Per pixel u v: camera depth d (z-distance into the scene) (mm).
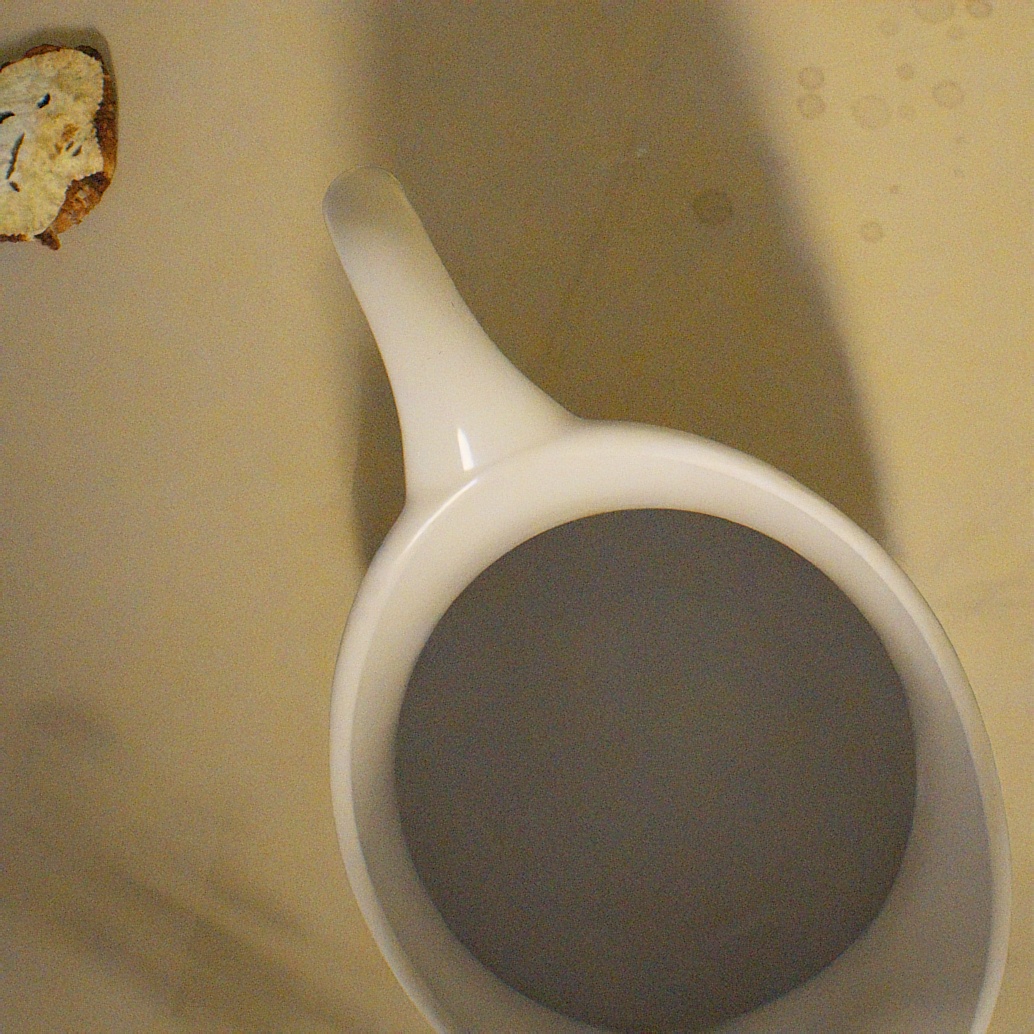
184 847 252
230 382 271
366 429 269
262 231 277
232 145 281
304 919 249
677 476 179
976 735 166
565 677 250
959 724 168
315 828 252
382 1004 245
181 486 267
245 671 259
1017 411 268
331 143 281
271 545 264
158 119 283
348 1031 244
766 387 270
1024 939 246
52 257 277
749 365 271
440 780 243
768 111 282
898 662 185
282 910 249
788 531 185
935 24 285
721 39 285
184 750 256
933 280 274
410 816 237
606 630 252
